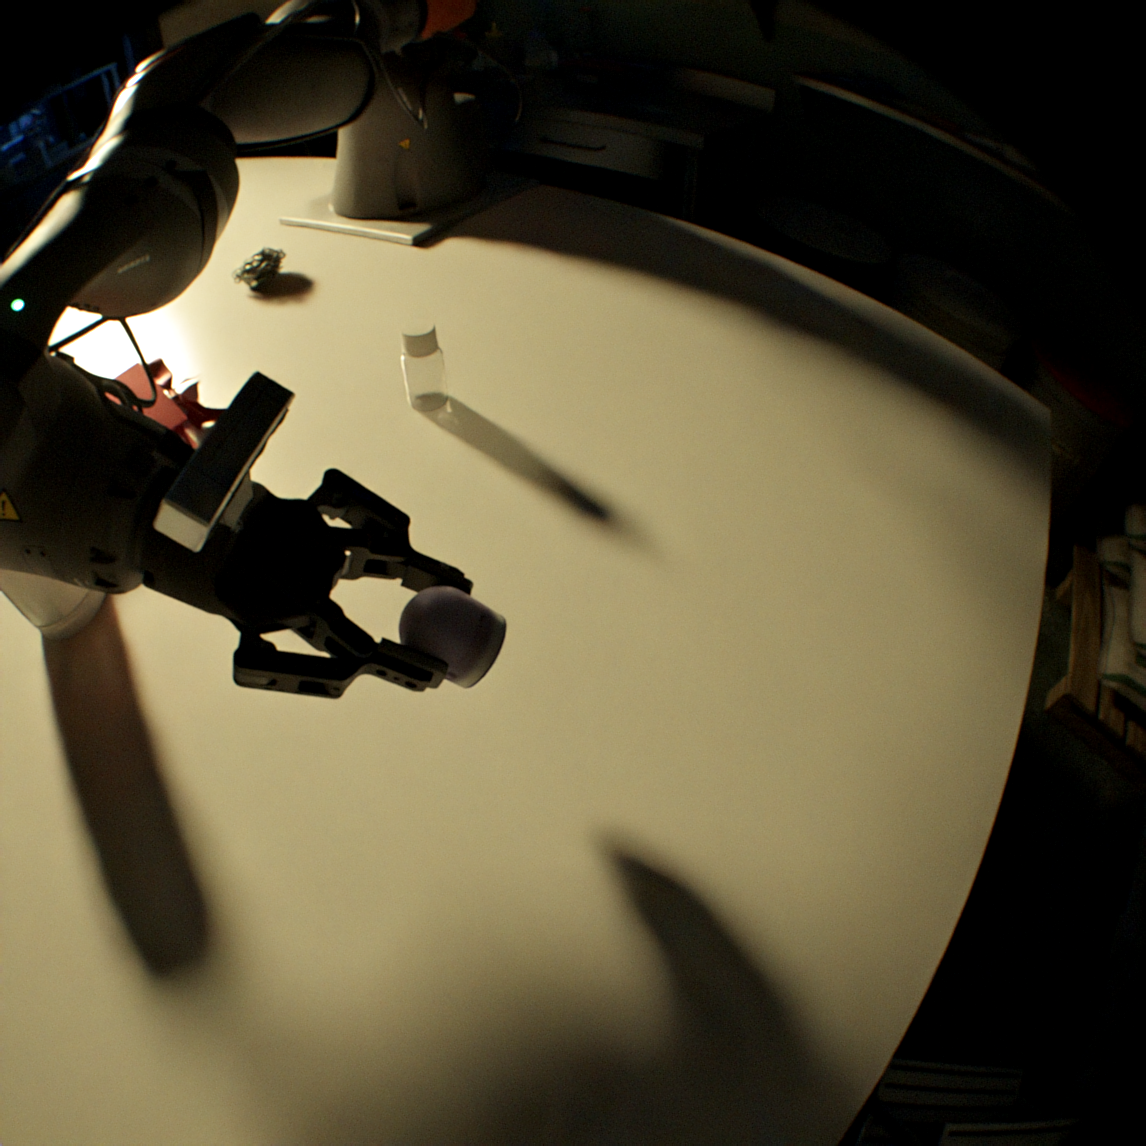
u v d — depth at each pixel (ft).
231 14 3.532
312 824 1.311
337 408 1.915
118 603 1.610
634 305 2.144
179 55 0.993
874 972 1.091
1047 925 3.366
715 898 1.201
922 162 3.631
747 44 3.605
